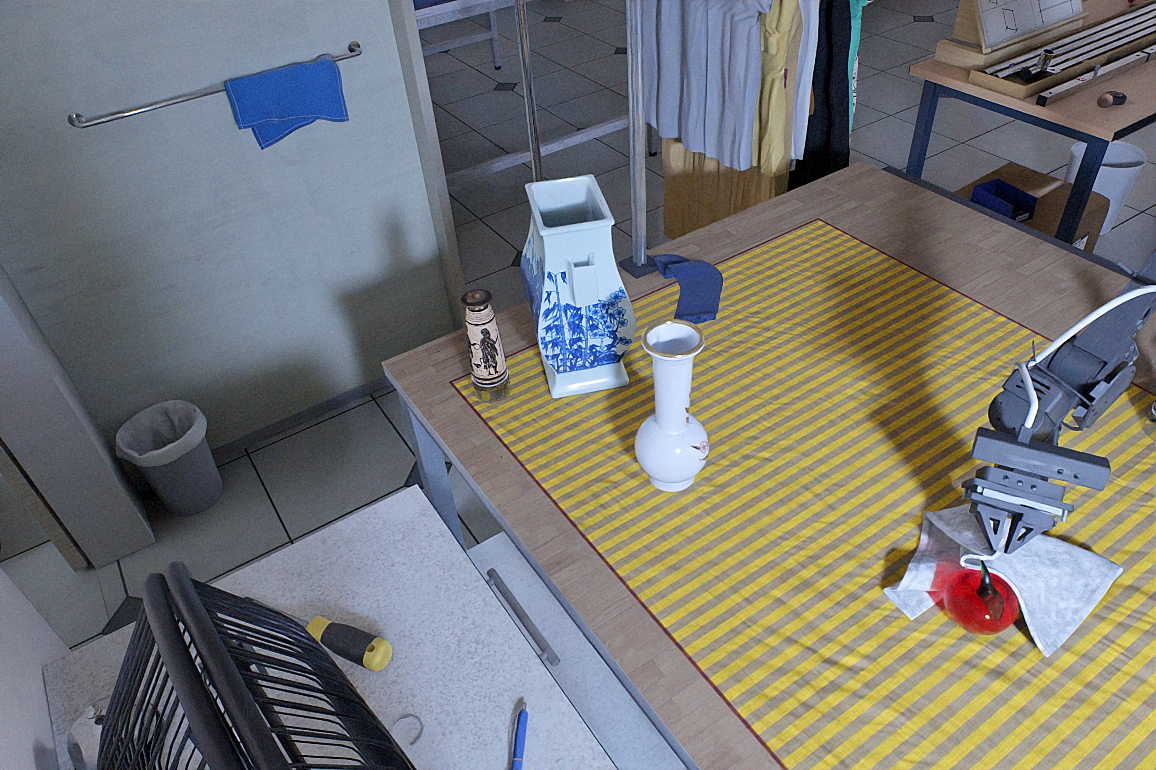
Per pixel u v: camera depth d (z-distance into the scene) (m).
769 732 0.902
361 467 2.373
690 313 1.485
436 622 0.911
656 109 2.394
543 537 1.127
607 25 5.186
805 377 1.340
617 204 3.442
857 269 1.564
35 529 2.272
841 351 1.384
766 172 2.177
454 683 0.854
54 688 0.880
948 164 3.519
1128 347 0.909
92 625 2.021
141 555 2.178
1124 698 0.905
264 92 1.914
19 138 1.751
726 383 1.341
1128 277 1.496
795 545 1.089
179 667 0.236
